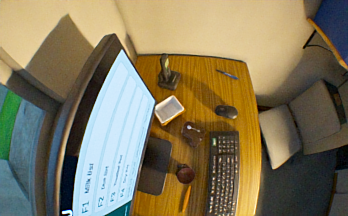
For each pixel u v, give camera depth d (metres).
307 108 0.547
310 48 0.345
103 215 0.169
